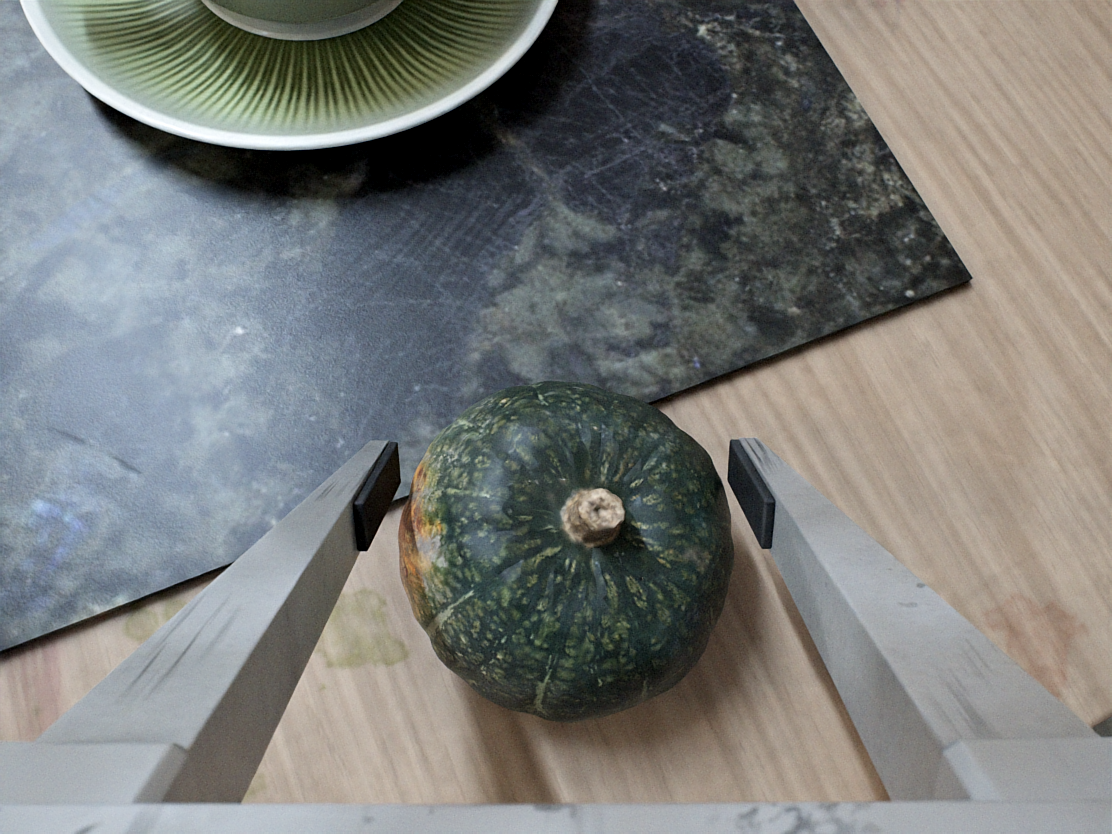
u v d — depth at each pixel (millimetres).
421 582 158
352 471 154
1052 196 248
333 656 188
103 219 217
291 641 110
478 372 211
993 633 202
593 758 185
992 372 226
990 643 96
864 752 190
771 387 219
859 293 227
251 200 222
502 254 223
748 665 195
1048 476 217
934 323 230
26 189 218
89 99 229
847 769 189
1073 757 74
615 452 159
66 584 186
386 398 206
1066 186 250
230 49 228
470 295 218
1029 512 213
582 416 162
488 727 186
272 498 196
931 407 221
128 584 187
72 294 209
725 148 240
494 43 228
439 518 155
